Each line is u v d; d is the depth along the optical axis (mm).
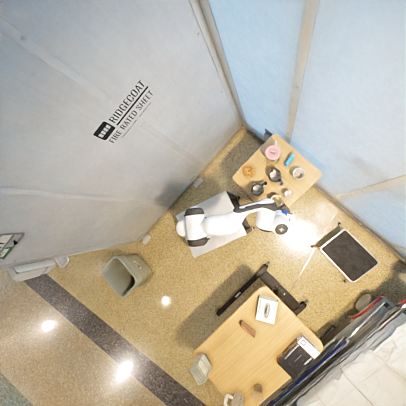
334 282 2283
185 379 2613
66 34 805
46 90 886
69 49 844
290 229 2412
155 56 1130
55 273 3148
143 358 2756
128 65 1060
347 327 1992
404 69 593
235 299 2442
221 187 2621
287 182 1716
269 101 1443
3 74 759
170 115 1538
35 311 3202
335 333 2051
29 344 3199
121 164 1534
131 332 2814
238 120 2391
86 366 2950
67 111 1006
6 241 1278
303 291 2350
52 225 1472
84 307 3002
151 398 2705
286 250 2411
